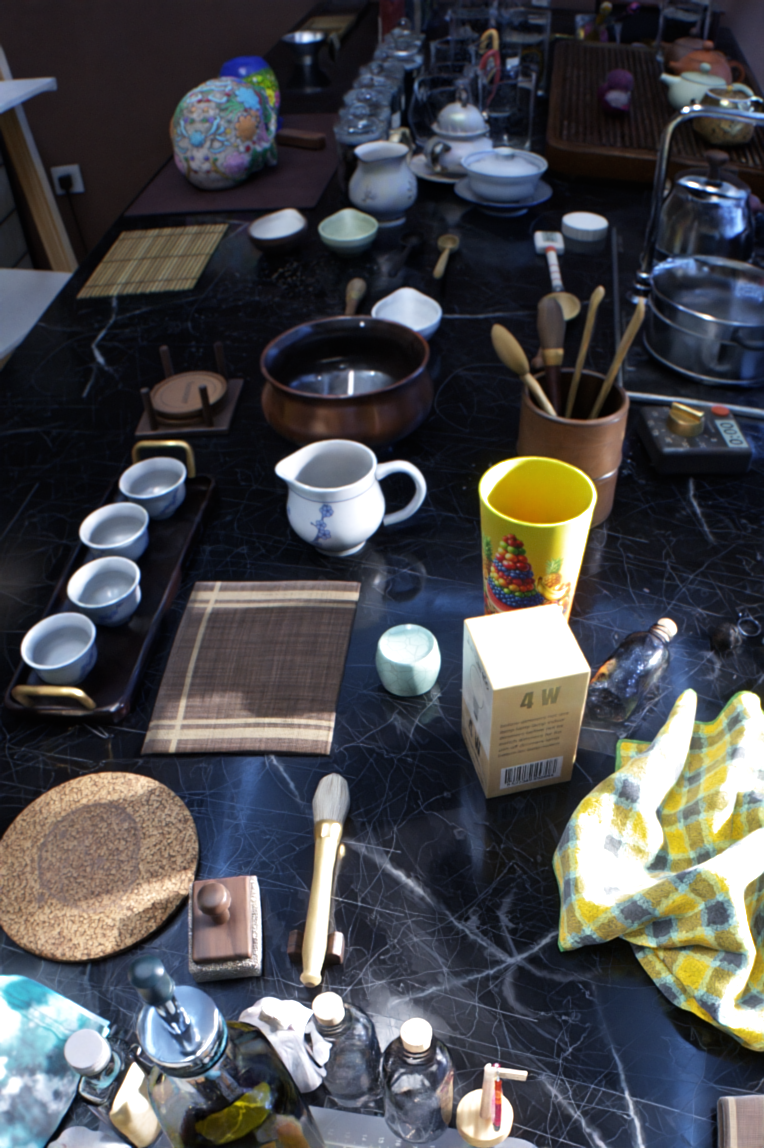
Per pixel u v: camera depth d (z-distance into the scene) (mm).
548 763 650
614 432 701
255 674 708
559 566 650
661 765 631
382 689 707
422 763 680
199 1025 357
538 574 652
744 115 734
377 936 624
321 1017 490
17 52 1713
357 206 1015
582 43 1354
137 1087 509
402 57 1162
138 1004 602
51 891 624
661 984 609
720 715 690
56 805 652
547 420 687
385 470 710
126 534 755
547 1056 594
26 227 2143
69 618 683
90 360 906
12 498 805
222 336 920
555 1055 595
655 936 598
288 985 609
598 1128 577
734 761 644
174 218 1066
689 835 643
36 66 1757
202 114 987
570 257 1013
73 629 690
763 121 737
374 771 676
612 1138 575
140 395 872
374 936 624
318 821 637
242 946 593
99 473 817
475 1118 563
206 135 1006
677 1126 578
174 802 654
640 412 823
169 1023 346
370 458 713
